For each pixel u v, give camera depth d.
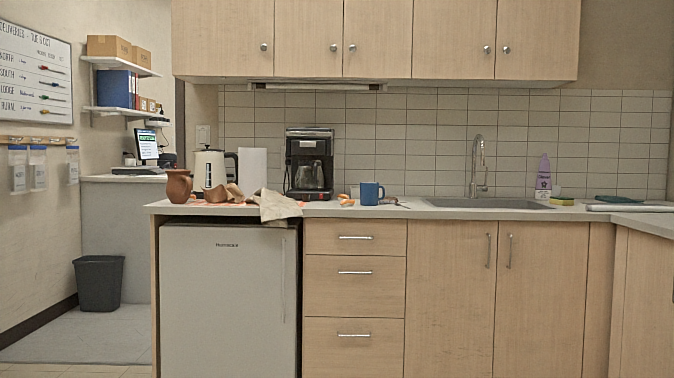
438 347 2.165
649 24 2.633
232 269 2.162
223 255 2.158
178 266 2.165
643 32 2.636
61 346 3.105
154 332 2.199
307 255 2.143
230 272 2.163
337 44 2.358
